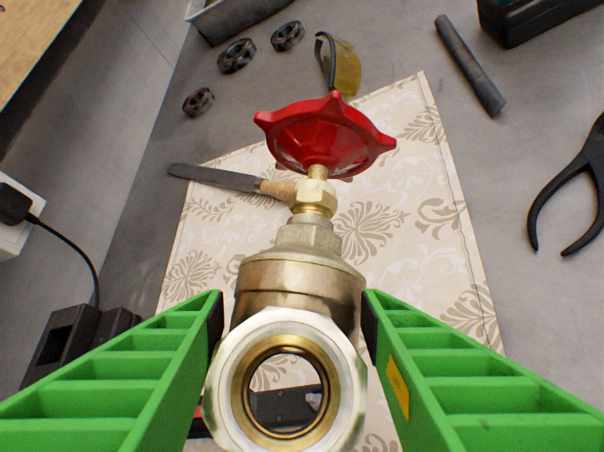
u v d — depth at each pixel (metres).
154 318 0.124
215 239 0.501
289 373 0.352
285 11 0.784
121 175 0.875
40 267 0.662
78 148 0.791
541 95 0.391
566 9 0.416
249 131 0.604
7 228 0.454
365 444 0.292
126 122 0.931
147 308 0.490
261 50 0.739
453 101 0.441
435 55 0.499
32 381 0.419
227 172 0.548
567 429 0.077
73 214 0.743
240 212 0.507
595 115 0.352
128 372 0.102
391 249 0.373
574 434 0.077
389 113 0.477
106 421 0.077
